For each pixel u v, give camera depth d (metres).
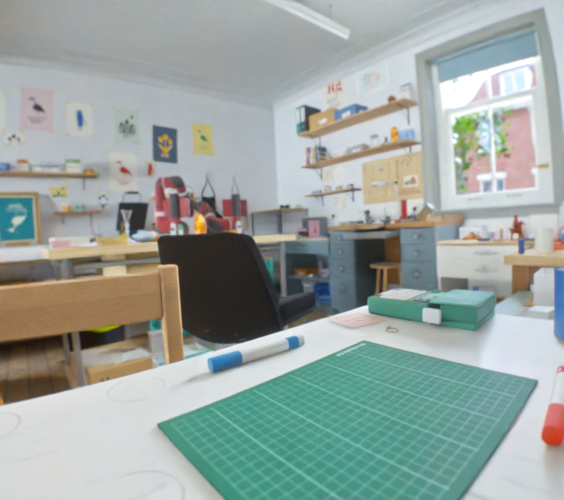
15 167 2.836
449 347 0.431
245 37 2.996
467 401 0.287
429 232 2.529
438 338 0.469
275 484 0.204
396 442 0.240
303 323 3.198
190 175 3.970
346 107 3.479
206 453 0.239
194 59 3.335
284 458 0.231
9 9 2.088
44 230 3.010
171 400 0.330
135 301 0.604
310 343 0.482
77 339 1.284
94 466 0.225
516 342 0.424
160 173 3.739
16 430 0.264
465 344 0.436
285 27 2.868
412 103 3.057
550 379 0.311
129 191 3.206
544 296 0.723
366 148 3.443
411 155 3.194
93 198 3.294
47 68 2.955
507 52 2.499
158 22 2.640
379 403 0.300
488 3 2.434
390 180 3.394
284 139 4.637
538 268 0.910
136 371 1.500
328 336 0.509
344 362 0.400
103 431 0.272
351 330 0.533
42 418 0.288
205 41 3.013
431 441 0.236
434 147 3.071
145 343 2.809
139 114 3.572
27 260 2.420
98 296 0.571
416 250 2.623
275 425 0.274
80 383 1.286
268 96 4.455
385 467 0.213
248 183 4.501
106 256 1.745
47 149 3.008
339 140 3.887
